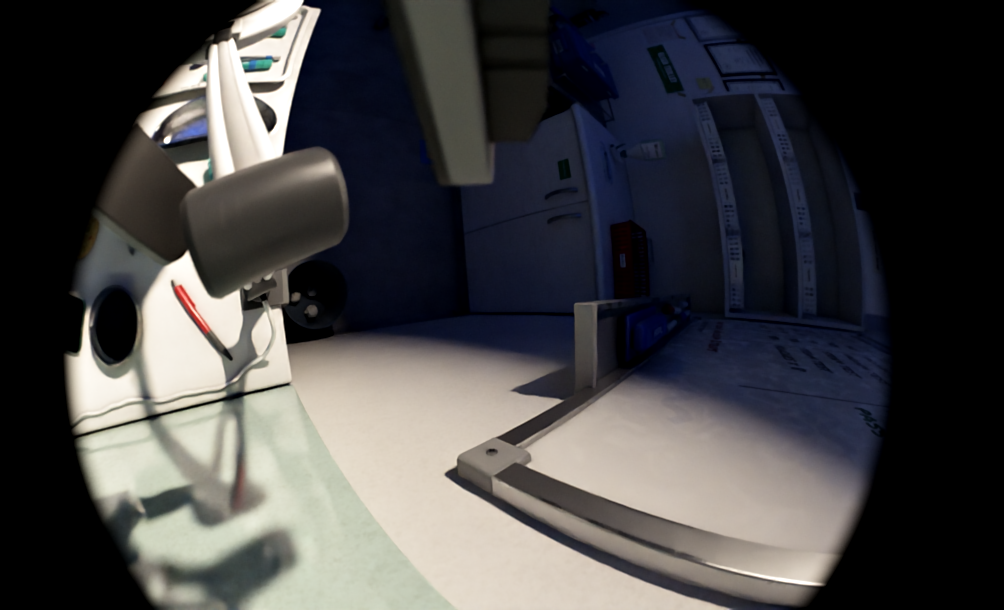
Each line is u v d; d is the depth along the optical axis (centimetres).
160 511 7.4
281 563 7.5
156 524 6.4
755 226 72.9
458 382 33.4
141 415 18.6
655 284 115.8
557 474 13.1
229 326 27.9
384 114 114.3
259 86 21.5
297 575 7.1
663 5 79.2
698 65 59.1
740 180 71.3
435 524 11.5
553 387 29.0
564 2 113.3
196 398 25.0
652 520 8.3
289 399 28.1
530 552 9.5
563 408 20.0
